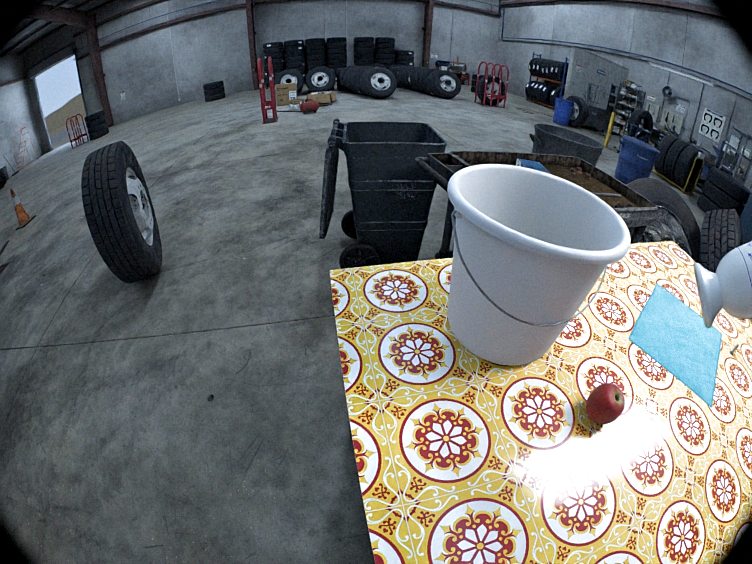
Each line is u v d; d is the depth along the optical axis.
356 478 1.074
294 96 7.730
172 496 0.925
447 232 1.624
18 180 6.789
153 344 1.520
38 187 4.811
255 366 1.462
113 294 1.828
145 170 4.064
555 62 9.647
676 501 0.277
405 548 0.308
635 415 0.420
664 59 5.406
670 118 6.127
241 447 1.140
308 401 1.332
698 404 0.404
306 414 1.283
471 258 0.436
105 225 1.337
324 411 1.298
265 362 1.484
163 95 12.468
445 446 0.419
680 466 0.322
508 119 6.905
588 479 0.351
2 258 2.307
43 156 10.530
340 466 1.110
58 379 1.233
